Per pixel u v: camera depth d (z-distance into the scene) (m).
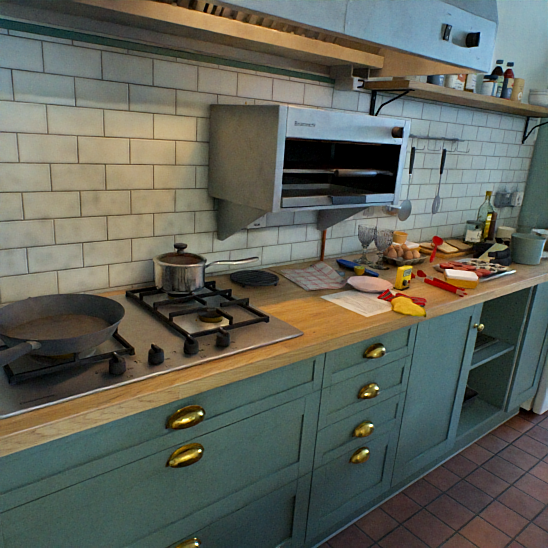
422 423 1.908
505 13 2.528
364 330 1.406
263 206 1.440
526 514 1.995
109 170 1.437
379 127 1.605
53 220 1.375
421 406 1.863
